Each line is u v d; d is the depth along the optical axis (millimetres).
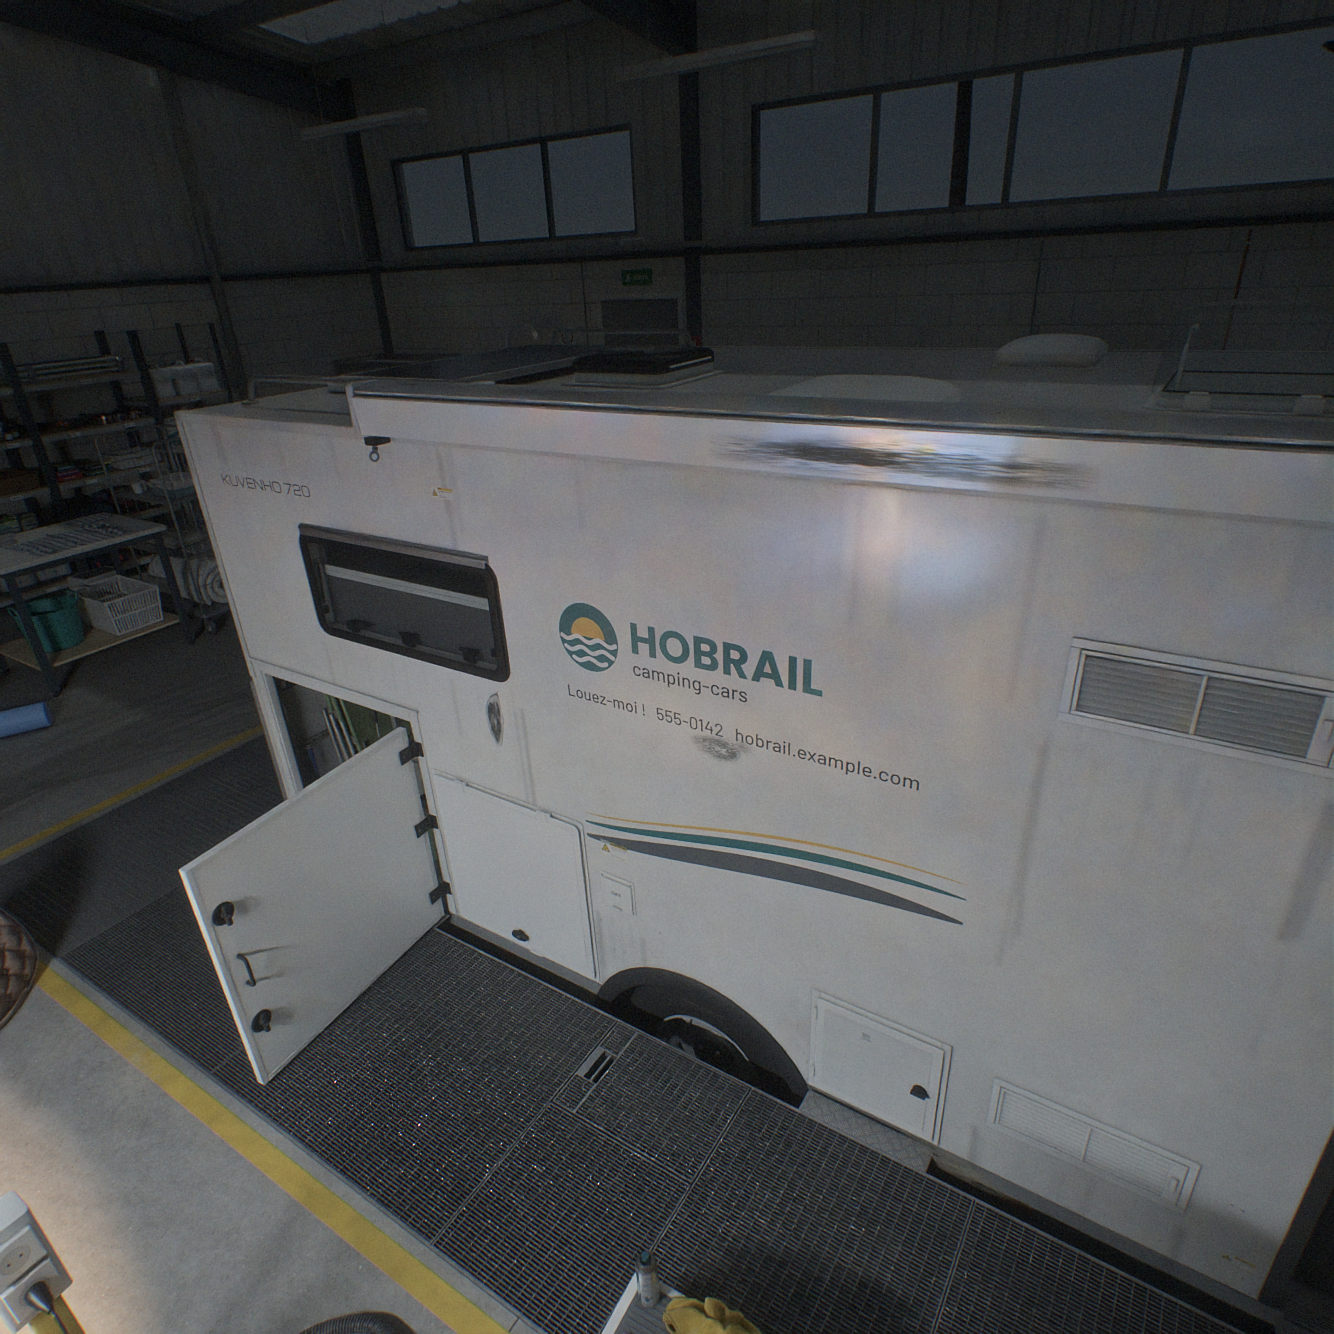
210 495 3295
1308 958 1731
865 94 6575
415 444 2561
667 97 7390
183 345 8364
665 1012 3096
